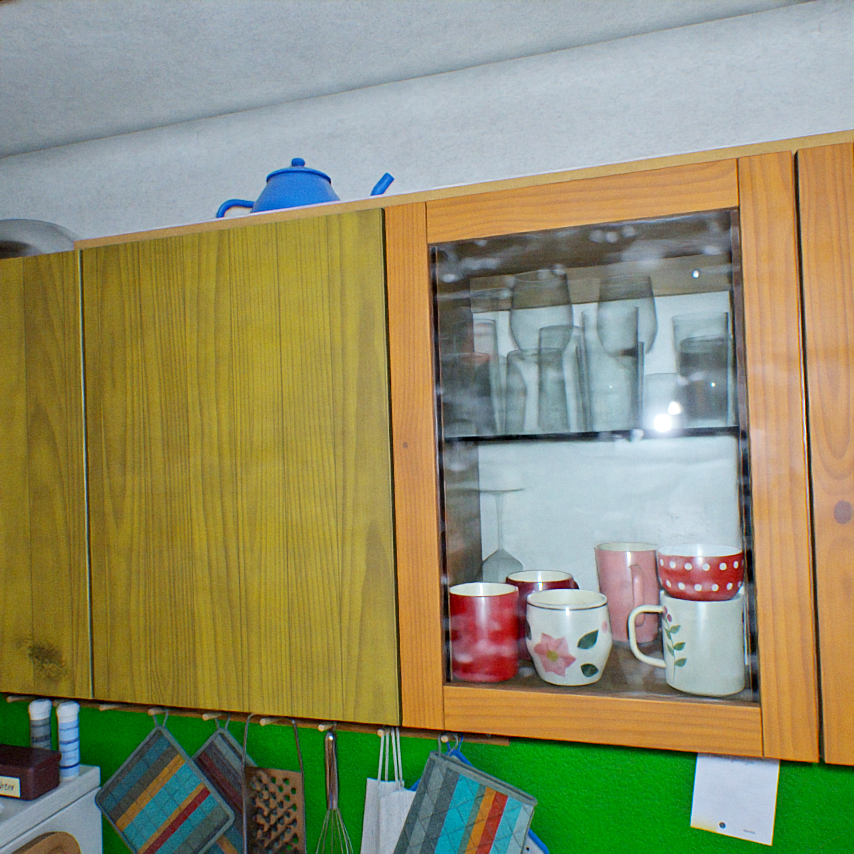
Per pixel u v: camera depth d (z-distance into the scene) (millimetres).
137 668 887
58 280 925
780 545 674
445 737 1039
